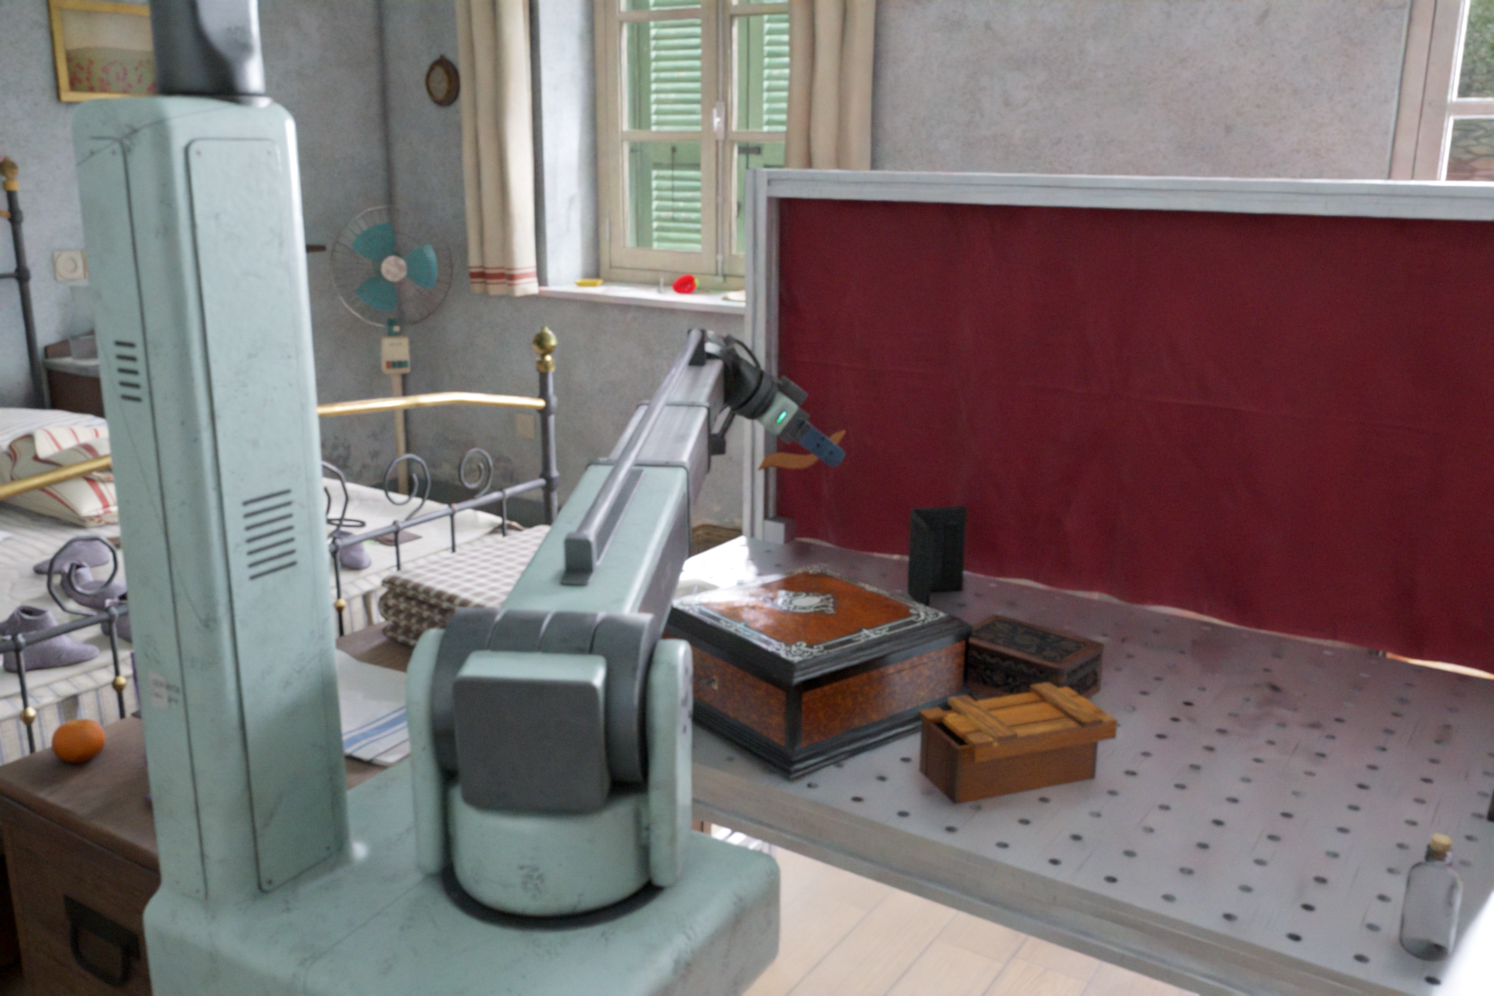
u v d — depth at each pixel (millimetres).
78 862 1652
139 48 3890
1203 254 1725
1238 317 1722
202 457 774
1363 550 1701
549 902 849
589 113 4502
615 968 807
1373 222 1609
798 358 2105
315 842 892
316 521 857
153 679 823
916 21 3537
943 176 1849
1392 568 1683
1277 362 1695
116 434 790
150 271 742
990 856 1212
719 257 4355
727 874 911
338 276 4641
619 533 1040
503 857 847
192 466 772
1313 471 1701
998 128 3473
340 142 4564
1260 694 1572
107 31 3802
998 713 1357
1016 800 1315
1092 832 1255
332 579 2416
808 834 1352
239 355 785
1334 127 3032
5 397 3731
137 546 802
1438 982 1038
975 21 3447
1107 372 1837
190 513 778
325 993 794
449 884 893
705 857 932
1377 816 1288
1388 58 2942
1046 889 1184
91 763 1743
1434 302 1591
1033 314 1880
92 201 751
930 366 1995
